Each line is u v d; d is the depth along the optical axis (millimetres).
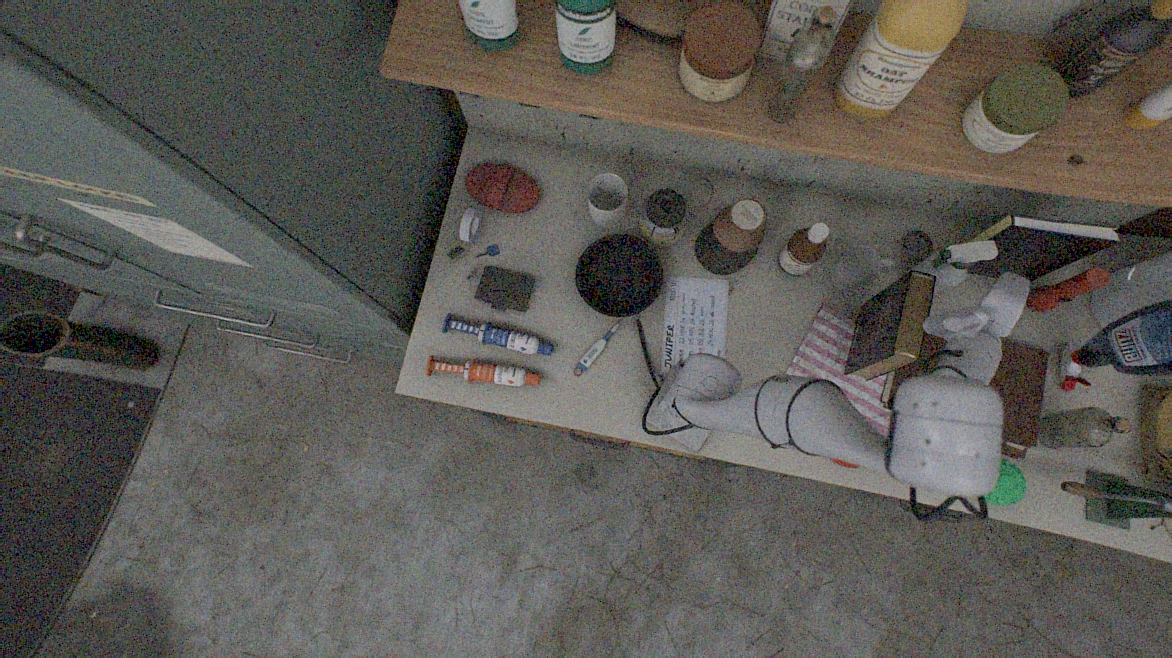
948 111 896
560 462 2202
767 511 2160
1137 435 1321
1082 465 1309
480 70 918
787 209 1432
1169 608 2099
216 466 2214
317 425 2239
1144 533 1283
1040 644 2073
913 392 647
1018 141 849
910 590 2104
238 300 1484
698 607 2099
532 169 1460
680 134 1331
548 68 918
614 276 1398
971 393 621
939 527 2145
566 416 1339
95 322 2326
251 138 813
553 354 1368
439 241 1425
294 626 2103
